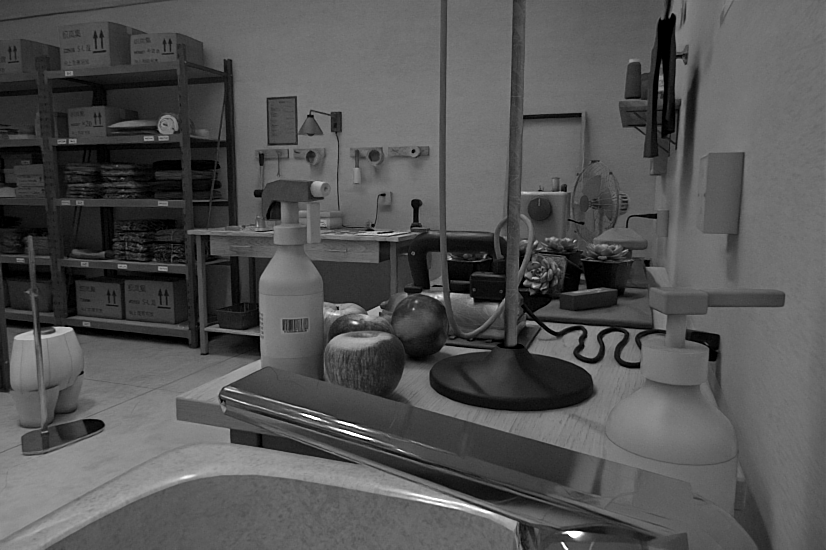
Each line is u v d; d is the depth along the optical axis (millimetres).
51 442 2522
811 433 361
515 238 623
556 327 914
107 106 4728
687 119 1410
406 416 131
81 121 4338
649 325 899
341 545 445
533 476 113
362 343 563
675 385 324
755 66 599
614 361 733
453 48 3769
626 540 105
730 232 648
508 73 3675
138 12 4526
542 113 3636
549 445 127
